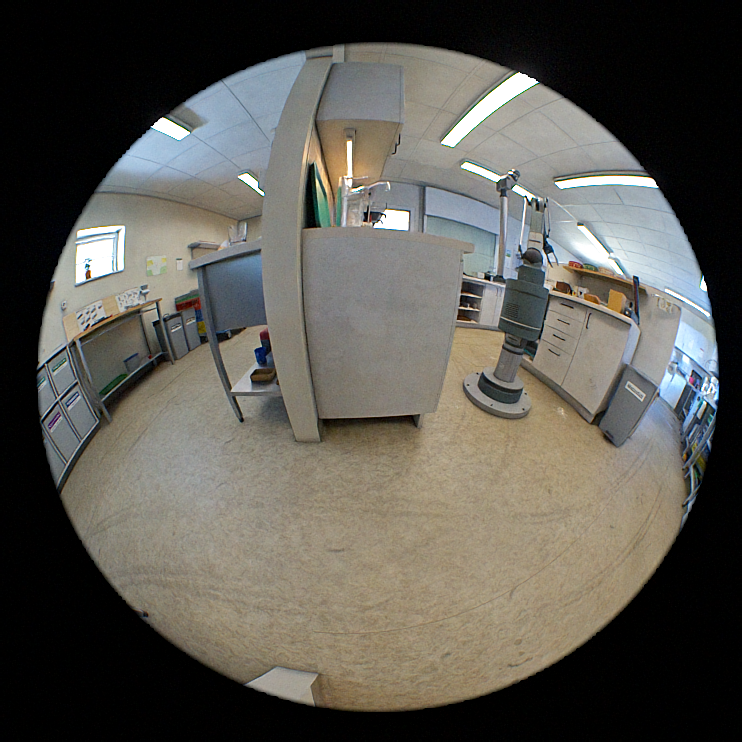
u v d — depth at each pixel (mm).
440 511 576
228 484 576
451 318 699
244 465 682
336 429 952
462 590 294
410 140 962
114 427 501
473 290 3030
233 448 750
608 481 442
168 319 1383
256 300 654
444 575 356
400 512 581
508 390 1066
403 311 668
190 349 1918
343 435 918
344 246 528
